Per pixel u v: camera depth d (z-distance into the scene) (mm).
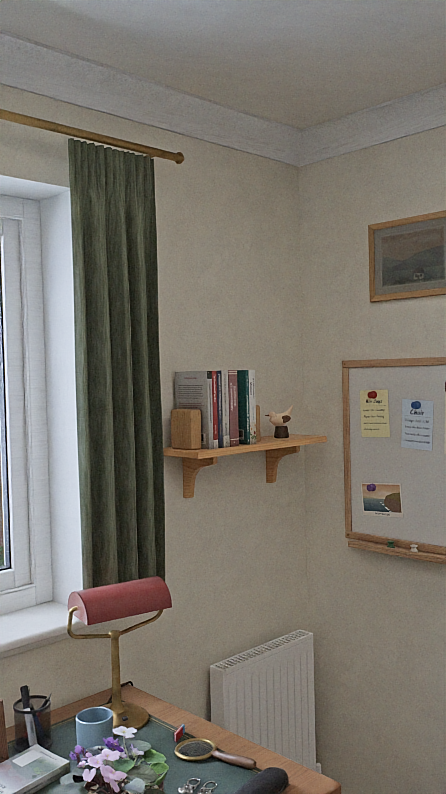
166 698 2113
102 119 1947
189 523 2171
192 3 1555
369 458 2335
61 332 1956
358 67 1905
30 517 1994
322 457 2486
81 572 1933
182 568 2153
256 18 1628
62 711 1814
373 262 2292
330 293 2435
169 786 1471
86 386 1786
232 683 2180
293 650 2371
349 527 2393
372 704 2381
